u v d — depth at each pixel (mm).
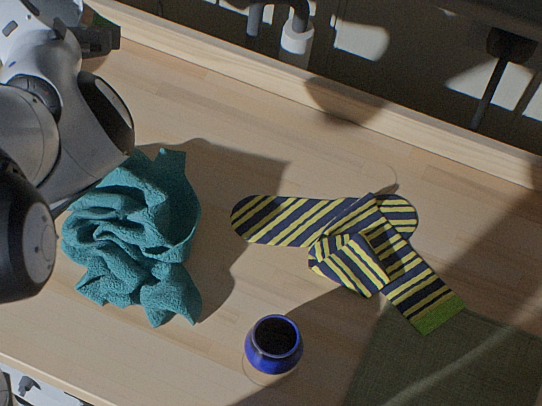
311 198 1565
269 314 1488
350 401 1426
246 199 1565
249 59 1612
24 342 1483
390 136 1607
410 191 1564
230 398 1438
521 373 1435
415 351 1453
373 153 1594
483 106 1498
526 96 1576
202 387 1446
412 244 1527
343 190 1568
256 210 1556
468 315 1473
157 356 1467
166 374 1455
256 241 1535
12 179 899
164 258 1462
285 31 1618
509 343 1453
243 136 1614
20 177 911
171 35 1646
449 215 1545
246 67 1627
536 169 1521
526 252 1515
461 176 1572
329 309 1488
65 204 1272
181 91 1653
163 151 1574
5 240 864
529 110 1596
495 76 1445
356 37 1635
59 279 1522
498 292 1491
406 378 1437
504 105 1611
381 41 1618
